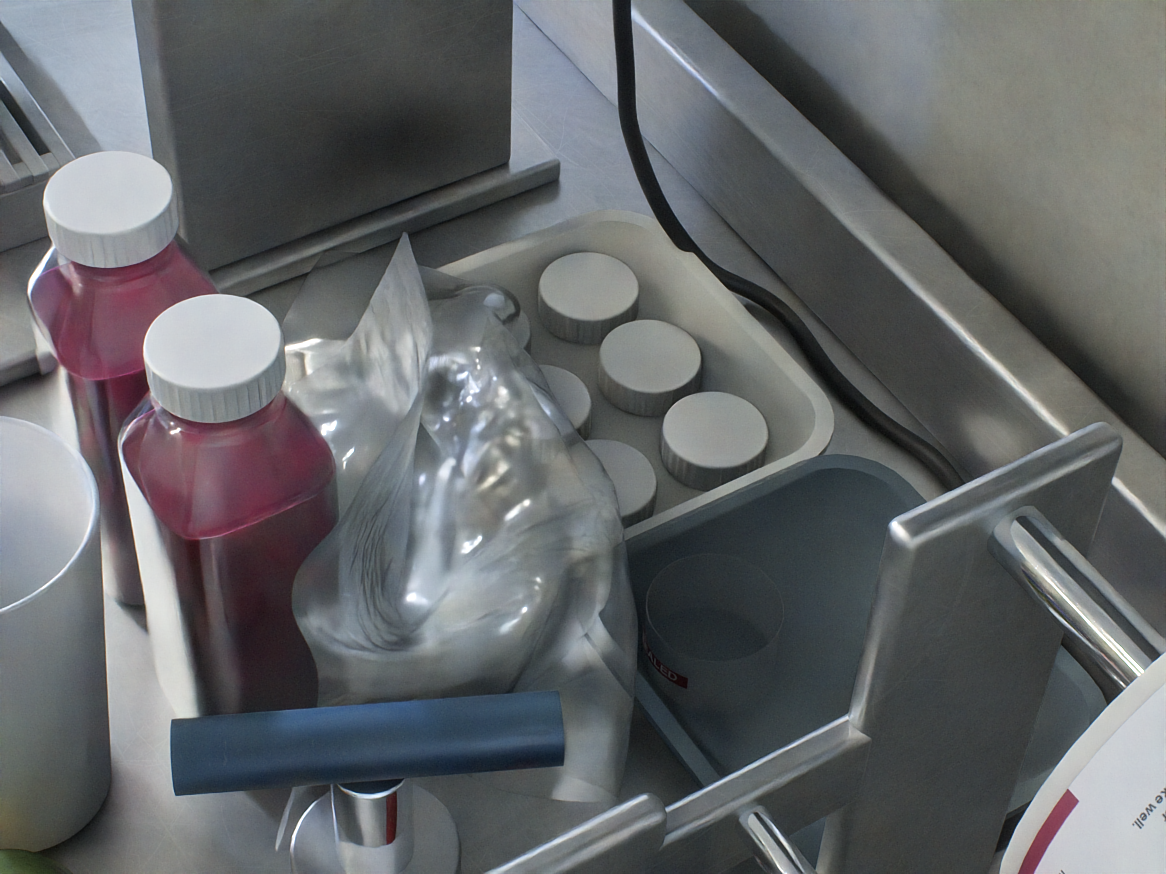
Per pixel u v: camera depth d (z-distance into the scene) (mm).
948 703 582
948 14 829
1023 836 461
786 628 775
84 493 643
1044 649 593
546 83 987
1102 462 539
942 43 839
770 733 743
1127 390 818
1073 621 514
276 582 673
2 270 871
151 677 752
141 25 795
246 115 831
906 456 838
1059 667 744
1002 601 559
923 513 519
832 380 857
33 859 638
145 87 820
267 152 849
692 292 873
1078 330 831
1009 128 822
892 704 564
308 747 613
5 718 636
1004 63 810
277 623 687
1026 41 794
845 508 807
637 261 895
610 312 860
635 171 854
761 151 877
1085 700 735
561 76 991
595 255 883
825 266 866
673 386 834
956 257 884
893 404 857
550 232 885
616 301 865
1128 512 751
